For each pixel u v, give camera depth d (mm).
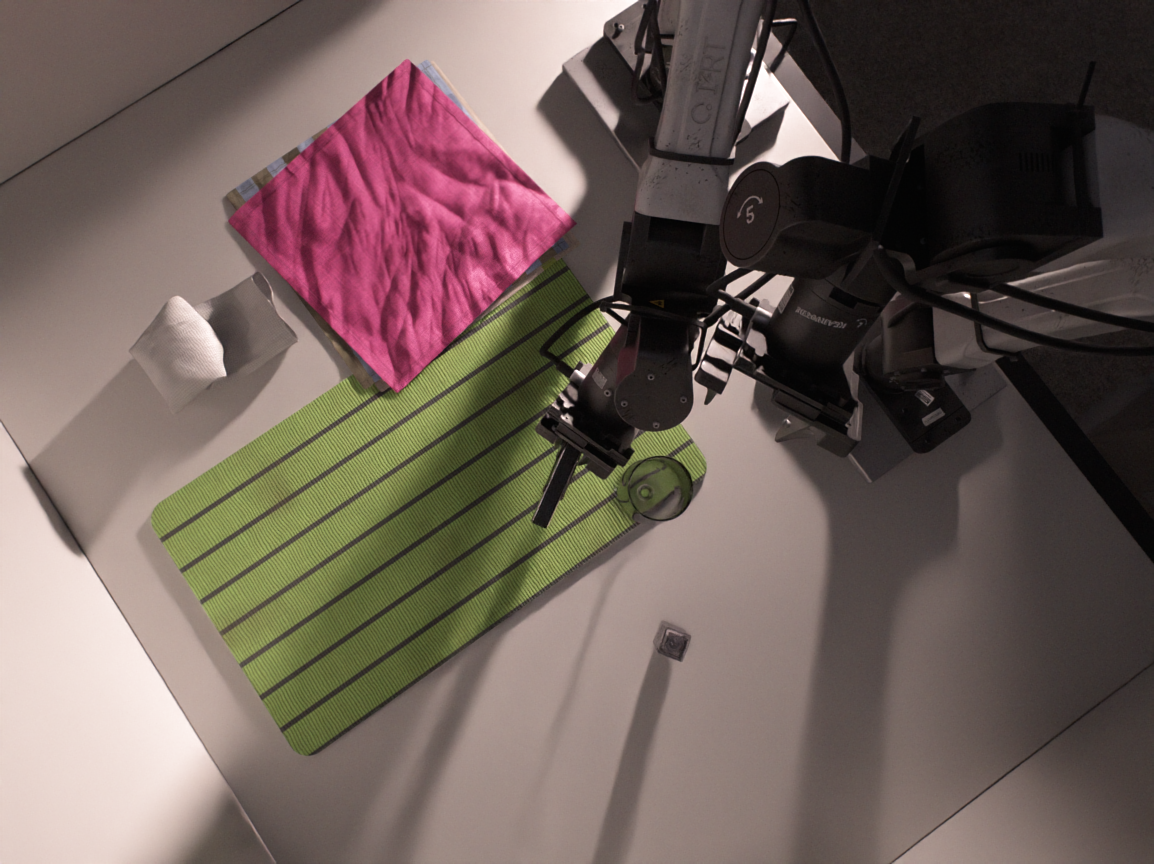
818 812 761
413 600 779
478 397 804
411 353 805
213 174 834
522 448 798
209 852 679
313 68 849
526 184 832
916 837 759
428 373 807
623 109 833
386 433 799
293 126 841
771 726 770
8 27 691
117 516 790
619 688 773
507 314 815
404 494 791
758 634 781
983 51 1675
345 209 827
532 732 768
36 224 825
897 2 1687
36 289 817
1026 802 715
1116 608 787
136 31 769
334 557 783
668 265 534
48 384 805
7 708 583
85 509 790
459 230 825
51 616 686
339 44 853
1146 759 672
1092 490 801
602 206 833
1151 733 696
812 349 463
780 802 762
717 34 444
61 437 799
